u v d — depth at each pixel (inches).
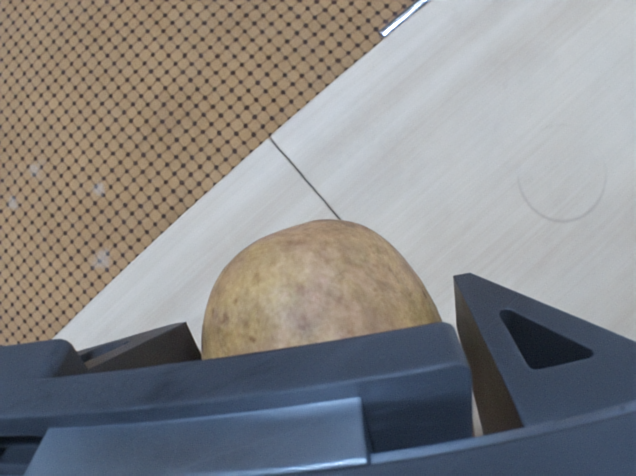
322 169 10.24
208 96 39.20
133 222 40.24
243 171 10.35
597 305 10.02
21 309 41.47
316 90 38.61
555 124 9.86
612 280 9.96
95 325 10.79
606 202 9.87
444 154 10.06
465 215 10.10
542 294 10.09
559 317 3.17
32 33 39.91
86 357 3.38
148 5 39.08
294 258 3.71
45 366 2.35
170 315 10.65
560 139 9.87
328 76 38.48
